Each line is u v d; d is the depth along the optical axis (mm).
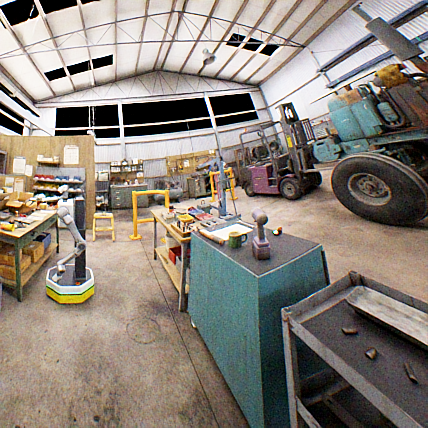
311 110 3378
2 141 4635
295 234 802
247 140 5811
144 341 385
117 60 7124
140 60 7493
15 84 6606
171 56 7341
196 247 750
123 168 6166
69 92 8491
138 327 515
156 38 6300
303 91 3821
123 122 7368
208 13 4746
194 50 6561
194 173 5752
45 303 813
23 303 762
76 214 1478
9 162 4292
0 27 4288
